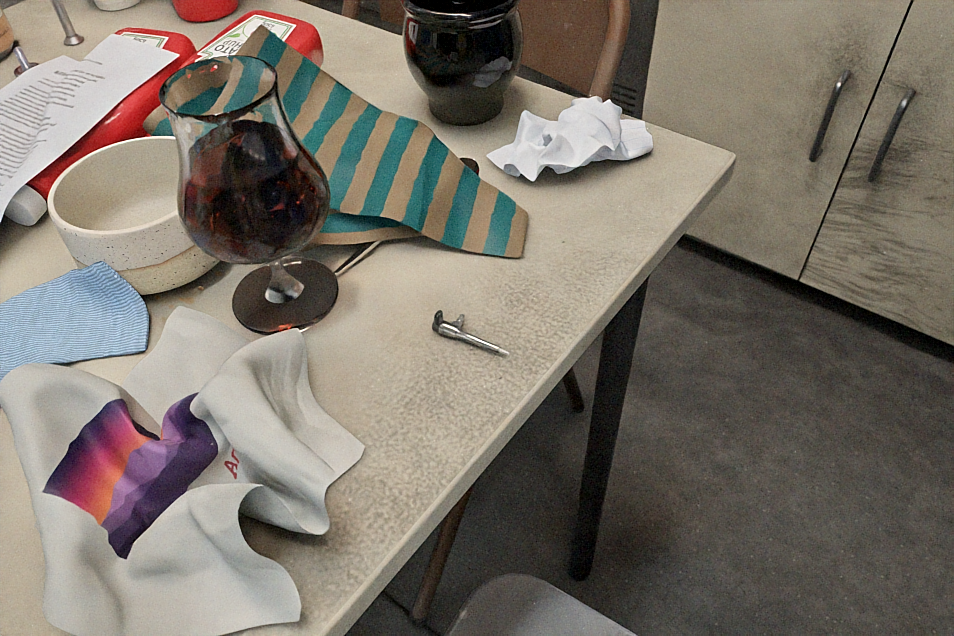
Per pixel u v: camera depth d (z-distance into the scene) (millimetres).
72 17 755
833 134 1186
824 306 1441
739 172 1338
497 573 1097
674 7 1221
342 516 361
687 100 1314
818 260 1348
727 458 1217
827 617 1036
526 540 1131
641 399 1304
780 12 1120
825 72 1133
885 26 1042
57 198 451
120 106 552
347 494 369
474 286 467
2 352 436
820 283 1376
